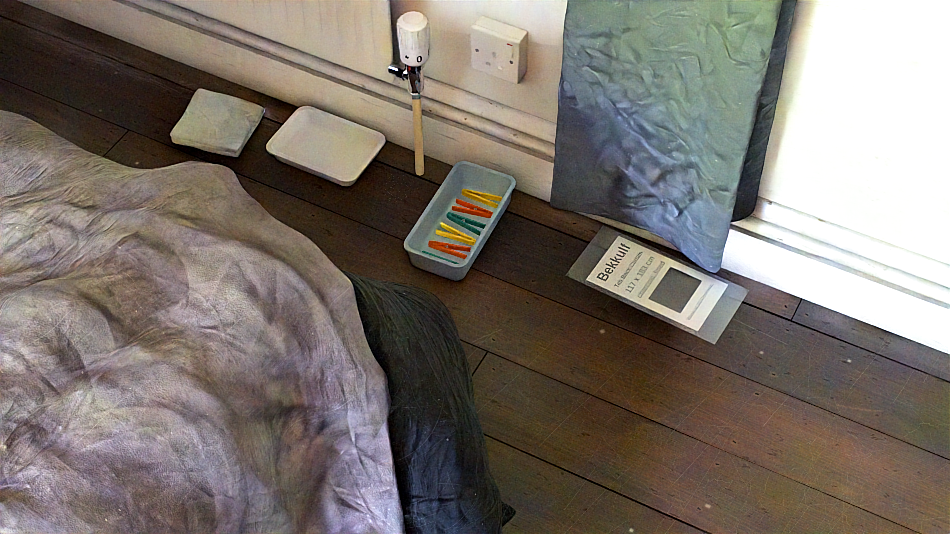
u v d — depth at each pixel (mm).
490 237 2367
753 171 2093
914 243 2105
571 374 2184
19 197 1516
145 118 2555
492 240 2362
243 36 2503
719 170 1975
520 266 2326
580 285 2299
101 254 1422
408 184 2446
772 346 2217
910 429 2117
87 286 1374
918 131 1957
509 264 2328
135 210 1478
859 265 2161
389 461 1592
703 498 2041
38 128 1621
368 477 1591
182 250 1464
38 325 1332
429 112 2415
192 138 2492
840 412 2137
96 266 1409
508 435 2113
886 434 2112
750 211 2177
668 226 2130
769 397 2155
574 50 1960
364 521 1613
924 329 2189
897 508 2029
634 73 1953
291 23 2334
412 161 2483
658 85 1951
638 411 2139
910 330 2206
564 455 2090
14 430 1292
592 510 2030
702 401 2150
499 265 2327
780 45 1897
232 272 1450
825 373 2183
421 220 2324
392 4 2290
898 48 1877
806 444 2100
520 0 2147
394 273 2317
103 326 1357
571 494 2047
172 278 1437
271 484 1459
